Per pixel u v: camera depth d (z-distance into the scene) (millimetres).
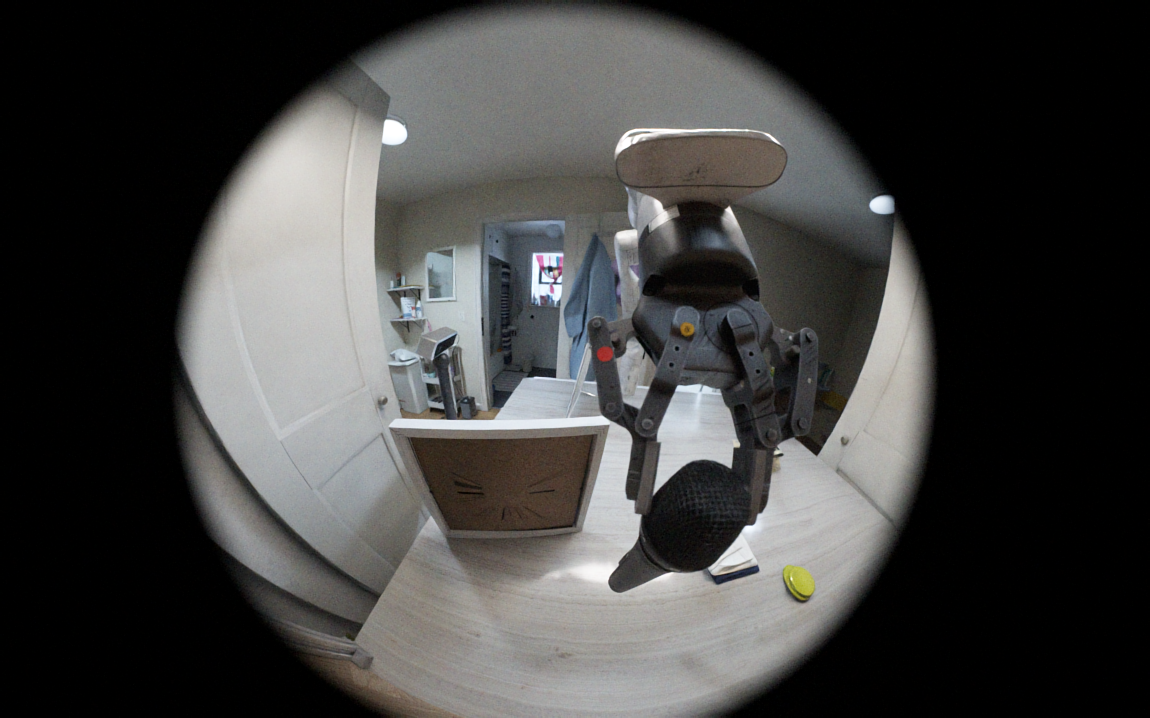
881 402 229
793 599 113
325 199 235
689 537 56
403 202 1456
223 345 111
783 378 73
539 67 361
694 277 87
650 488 79
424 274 1782
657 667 102
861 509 174
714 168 57
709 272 80
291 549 199
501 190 1402
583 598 201
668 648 121
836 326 1215
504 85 446
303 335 279
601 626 162
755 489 60
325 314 329
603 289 1425
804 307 1277
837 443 376
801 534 206
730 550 219
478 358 2032
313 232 241
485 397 2209
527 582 222
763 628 99
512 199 1429
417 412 2058
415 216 1549
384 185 1081
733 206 1133
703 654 101
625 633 150
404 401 2022
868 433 261
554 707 71
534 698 80
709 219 73
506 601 192
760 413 67
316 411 319
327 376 353
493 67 343
